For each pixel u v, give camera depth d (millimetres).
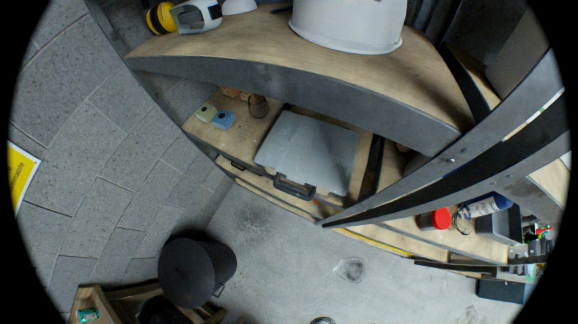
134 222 570
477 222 346
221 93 789
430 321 646
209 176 1110
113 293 370
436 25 254
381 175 505
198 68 204
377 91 122
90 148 324
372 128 154
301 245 1192
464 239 335
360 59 153
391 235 727
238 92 707
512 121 53
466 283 734
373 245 1037
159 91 542
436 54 189
